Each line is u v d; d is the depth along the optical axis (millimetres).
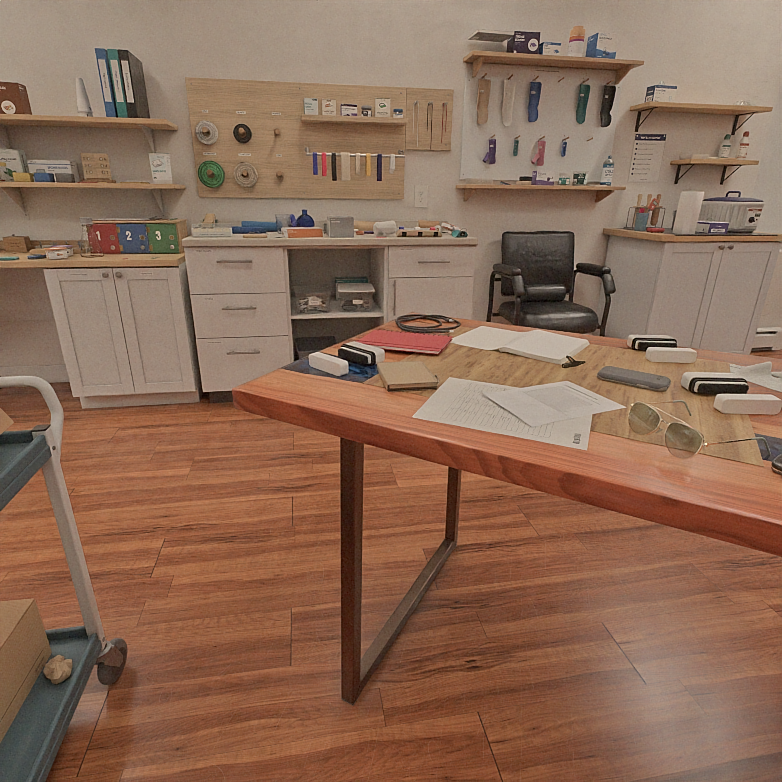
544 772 1034
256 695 1187
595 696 1193
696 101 3165
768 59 3146
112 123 2503
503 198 3180
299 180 2924
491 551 1675
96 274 2448
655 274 2955
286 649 1307
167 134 2749
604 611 1437
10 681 954
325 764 1045
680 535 1764
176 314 2579
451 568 1597
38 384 984
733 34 3057
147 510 1871
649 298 3017
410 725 1123
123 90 2434
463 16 2784
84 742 1081
